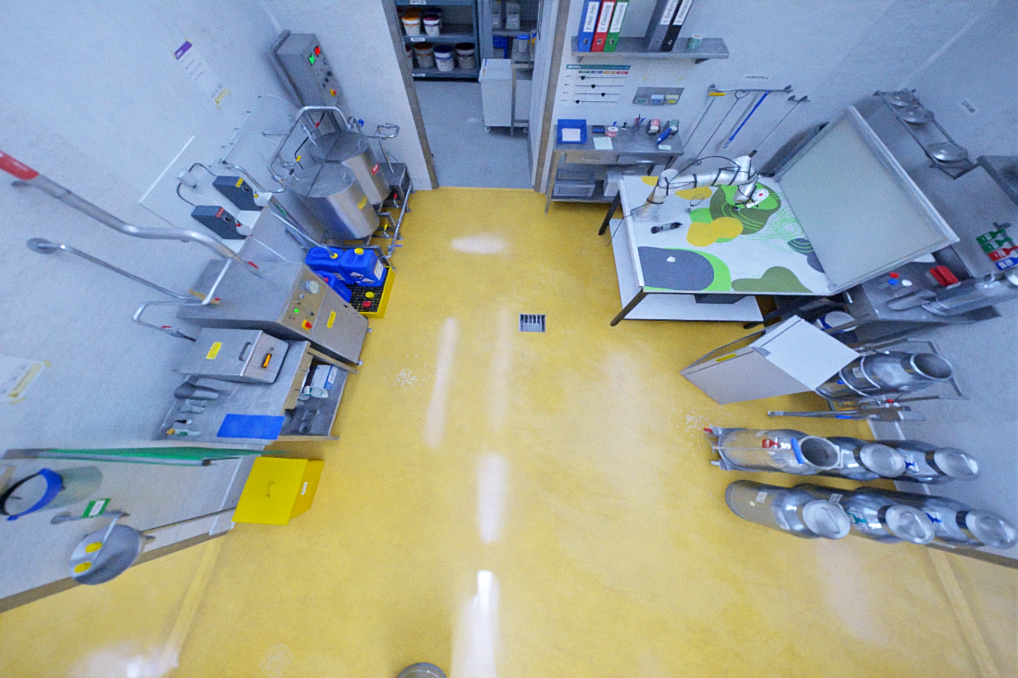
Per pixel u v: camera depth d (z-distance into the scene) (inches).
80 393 56.60
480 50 175.04
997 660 76.79
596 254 133.51
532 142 142.40
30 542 51.83
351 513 91.76
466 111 180.37
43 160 50.17
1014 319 74.78
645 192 105.70
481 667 76.97
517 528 89.77
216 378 69.83
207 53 74.51
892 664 76.63
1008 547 67.43
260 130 91.15
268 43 91.69
